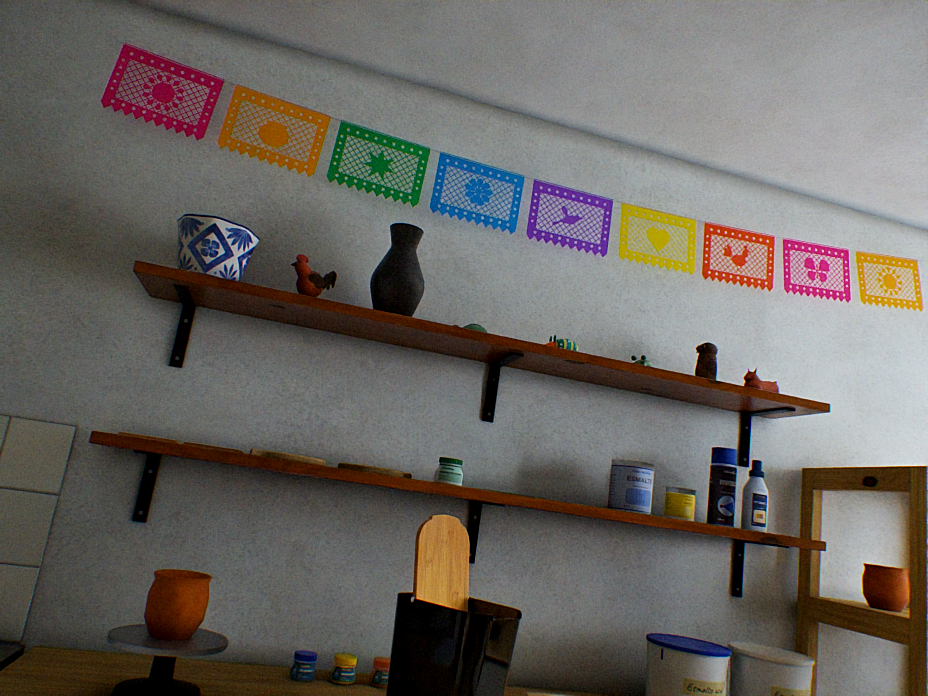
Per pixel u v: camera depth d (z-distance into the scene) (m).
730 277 2.075
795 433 2.042
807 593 1.898
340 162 1.783
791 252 2.151
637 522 1.625
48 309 1.572
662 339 1.978
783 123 1.850
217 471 1.608
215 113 1.749
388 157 1.852
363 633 1.632
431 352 1.792
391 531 1.689
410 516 1.707
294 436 1.666
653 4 1.500
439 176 1.850
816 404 1.814
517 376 1.843
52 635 1.468
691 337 2.004
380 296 1.629
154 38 1.740
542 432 1.835
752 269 2.071
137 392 1.591
